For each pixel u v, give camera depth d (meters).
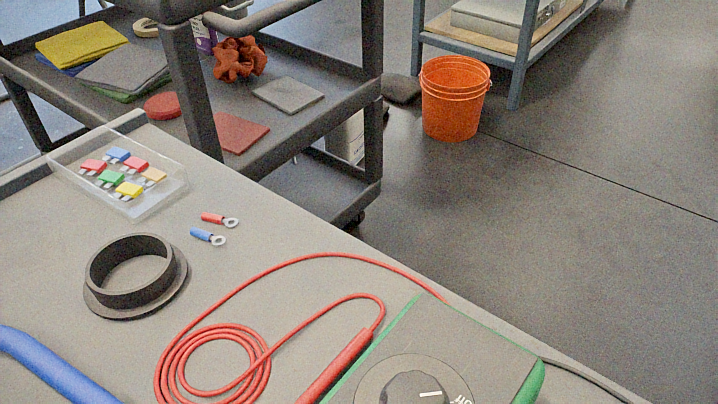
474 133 1.978
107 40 1.488
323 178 1.598
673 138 1.938
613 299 1.410
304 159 1.671
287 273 0.382
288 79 1.365
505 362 0.278
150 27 1.650
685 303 1.395
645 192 1.723
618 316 1.370
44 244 0.410
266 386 0.317
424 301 0.309
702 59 2.373
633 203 1.685
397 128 2.032
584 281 1.458
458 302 0.359
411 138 1.981
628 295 1.419
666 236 1.575
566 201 1.701
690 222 1.616
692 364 1.264
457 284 1.462
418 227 1.631
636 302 1.401
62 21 2.876
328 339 0.340
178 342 0.341
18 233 0.420
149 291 0.352
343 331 0.344
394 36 2.630
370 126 1.390
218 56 1.352
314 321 0.351
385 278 0.376
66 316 0.359
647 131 1.975
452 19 2.168
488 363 0.278
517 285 1.454
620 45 2.495
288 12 0.861
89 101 1.327
